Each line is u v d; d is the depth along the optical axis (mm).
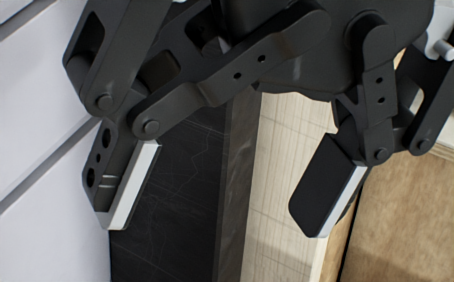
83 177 281
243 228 656
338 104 315
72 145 577
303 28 250
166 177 598
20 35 471
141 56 241
